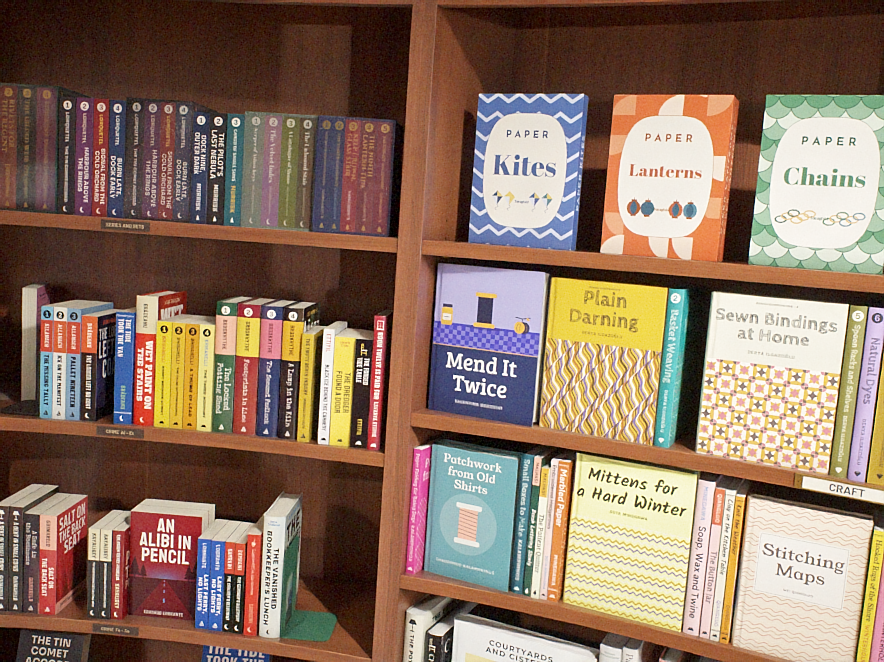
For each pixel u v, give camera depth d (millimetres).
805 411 1308
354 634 1689
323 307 1875
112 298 1896
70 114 1572
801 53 1530
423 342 1543
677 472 1399
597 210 1710
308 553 1941
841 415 1284
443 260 1578
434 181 1511
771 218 1350
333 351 1570
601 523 1461
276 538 1629
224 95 1833
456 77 1541
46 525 1661
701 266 1344
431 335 1569
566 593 1498
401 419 1533
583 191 1719
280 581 1643
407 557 1577
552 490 1483
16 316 1911
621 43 1664
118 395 1628
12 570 1672
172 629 1659
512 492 1508
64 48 1839
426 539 1589
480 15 1600
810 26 1520
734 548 1368
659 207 1424
